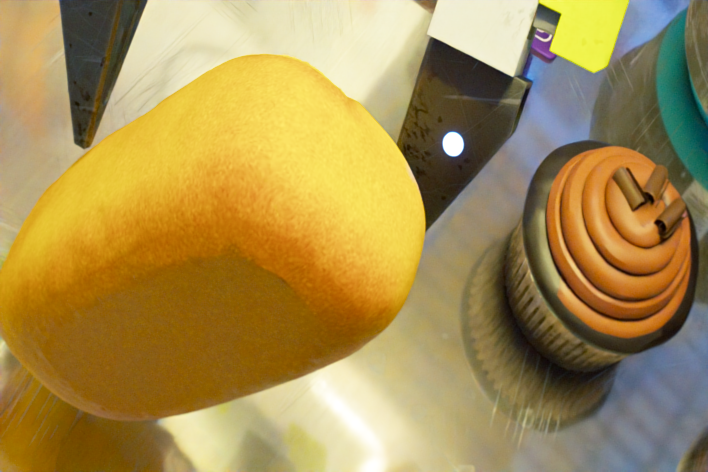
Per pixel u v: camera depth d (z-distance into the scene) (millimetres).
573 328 513
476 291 548
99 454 488
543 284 516
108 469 487
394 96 571
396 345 532
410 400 525
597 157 525
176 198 361
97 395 420
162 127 381
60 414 489
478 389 533
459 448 522
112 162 396
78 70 419
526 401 536
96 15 414
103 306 388
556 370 544
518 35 378
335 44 573
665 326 520
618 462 536
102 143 420
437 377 531
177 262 364
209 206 354
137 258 372
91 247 385
